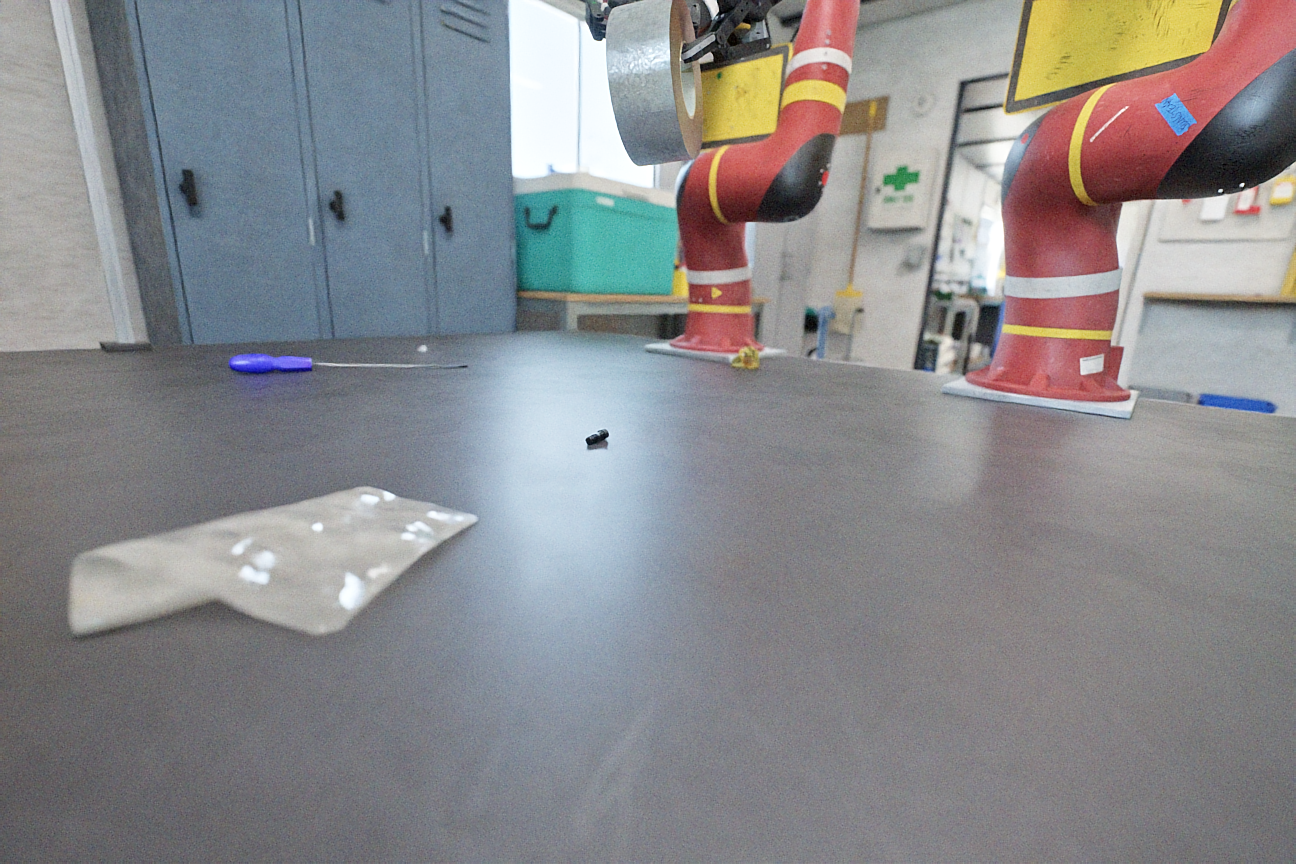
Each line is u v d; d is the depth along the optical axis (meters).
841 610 0.261
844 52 0.941
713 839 0.150
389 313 1.619
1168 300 2.815
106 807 0.152
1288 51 0.538
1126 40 0.723
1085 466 0.508
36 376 0.708
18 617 0.231
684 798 0.162
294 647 0.220
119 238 1.494
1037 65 0.817
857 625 0.250
